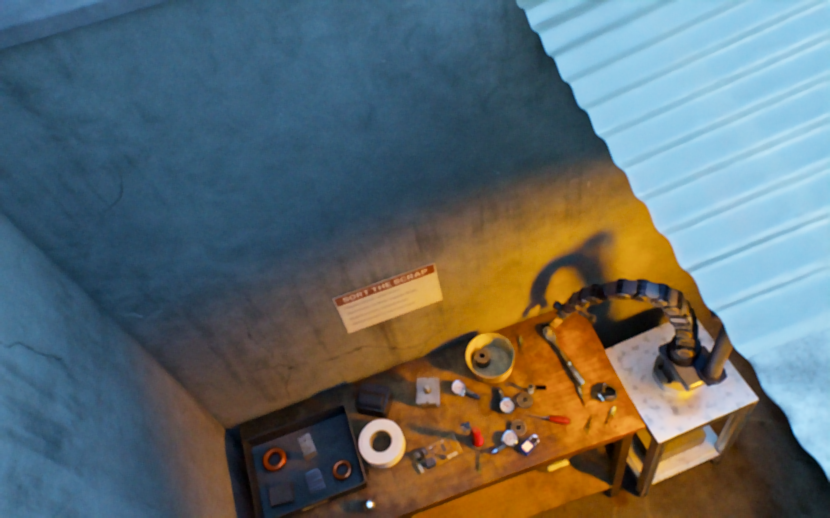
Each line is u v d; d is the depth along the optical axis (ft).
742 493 10.861
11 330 5.151
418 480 8.687
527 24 5.716
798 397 3.572
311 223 6.758
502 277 8.558
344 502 8.680
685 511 10.829
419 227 7.310
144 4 4.599
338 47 5.337
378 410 8.963
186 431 7.889
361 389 9.133
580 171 7.405
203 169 5.854
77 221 5.896
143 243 6.304
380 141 6.203
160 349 7.585
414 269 7.840
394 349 9.117
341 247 7.176
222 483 8.517
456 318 8.985
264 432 9.260
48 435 5.149
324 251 7.143
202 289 7.029
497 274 8.471
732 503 10.810
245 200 6.264
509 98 6.280
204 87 5.262
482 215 7.478
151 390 7.289
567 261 8.723
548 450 8.659
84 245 6.121
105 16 4.590
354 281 7.698
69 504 5.126
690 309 8.134
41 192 5.574
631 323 10.642
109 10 4.568
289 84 5.459
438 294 8.382
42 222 5.802
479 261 8.138
